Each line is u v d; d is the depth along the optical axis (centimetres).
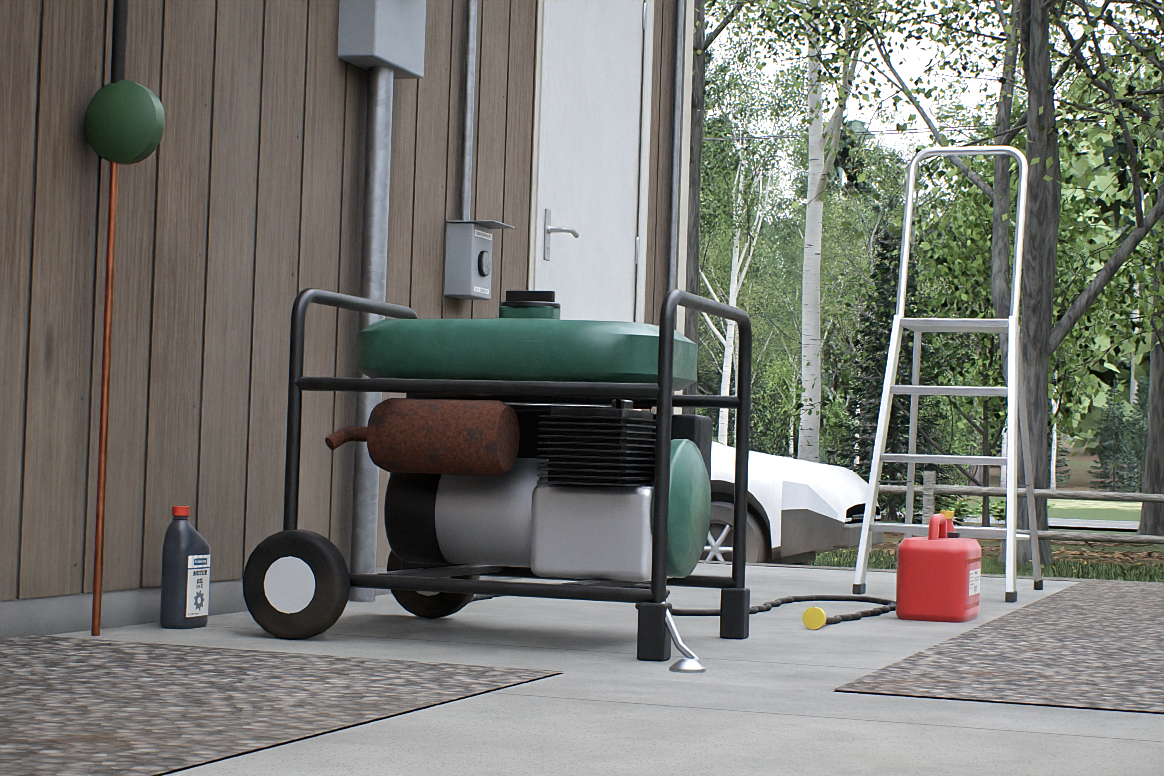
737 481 412.3
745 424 412.4
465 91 544.2
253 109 438.8
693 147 2743.9
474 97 554.2
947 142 2131.3
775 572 674.9
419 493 395.7
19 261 360.3
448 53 537.0
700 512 389.5
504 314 398.8
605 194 660.8
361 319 483.8
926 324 590.9
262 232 443.6
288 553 377.7
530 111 594.1
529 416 413.9
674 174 721.4
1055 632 451.3
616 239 672.2
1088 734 276.7
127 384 394.0
